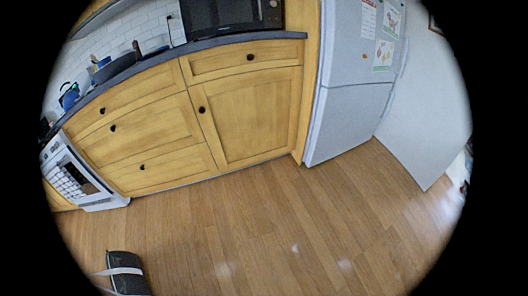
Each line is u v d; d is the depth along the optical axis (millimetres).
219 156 901
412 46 525
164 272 564
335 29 428
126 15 501
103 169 620
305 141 945
